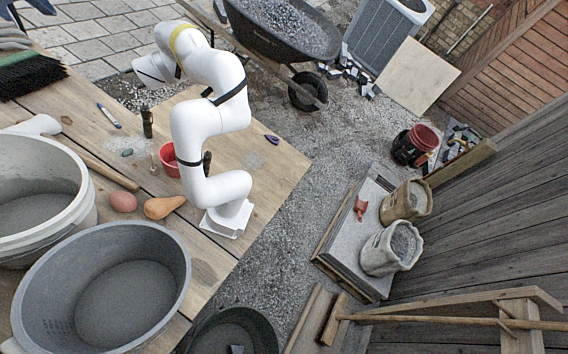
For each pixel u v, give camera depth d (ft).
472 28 14.623
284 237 6.115
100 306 2.250
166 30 1.952
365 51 11.291
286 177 6.993
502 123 11.949
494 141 6.677
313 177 7.416
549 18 9.582
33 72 2.844
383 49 10.924
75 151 2.662
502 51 10.474
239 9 5.928
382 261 4.905
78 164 1.983
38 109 2.867
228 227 2.723
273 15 6.520
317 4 12.890
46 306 1.786
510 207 4.725
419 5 11.148
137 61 2.224
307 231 6.440
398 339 4.839
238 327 4.857
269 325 4.224
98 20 7.146
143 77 2.261
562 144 4.830
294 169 7.246
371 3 10.281
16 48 3.111
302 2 7.360
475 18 14.359
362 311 5.500
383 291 5.502
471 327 3.835
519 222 4.363
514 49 10.359
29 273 1.615
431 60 10.379
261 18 6.372
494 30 12.992
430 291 4.920
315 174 7.501
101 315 2.227
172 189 2.953
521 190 4.798
